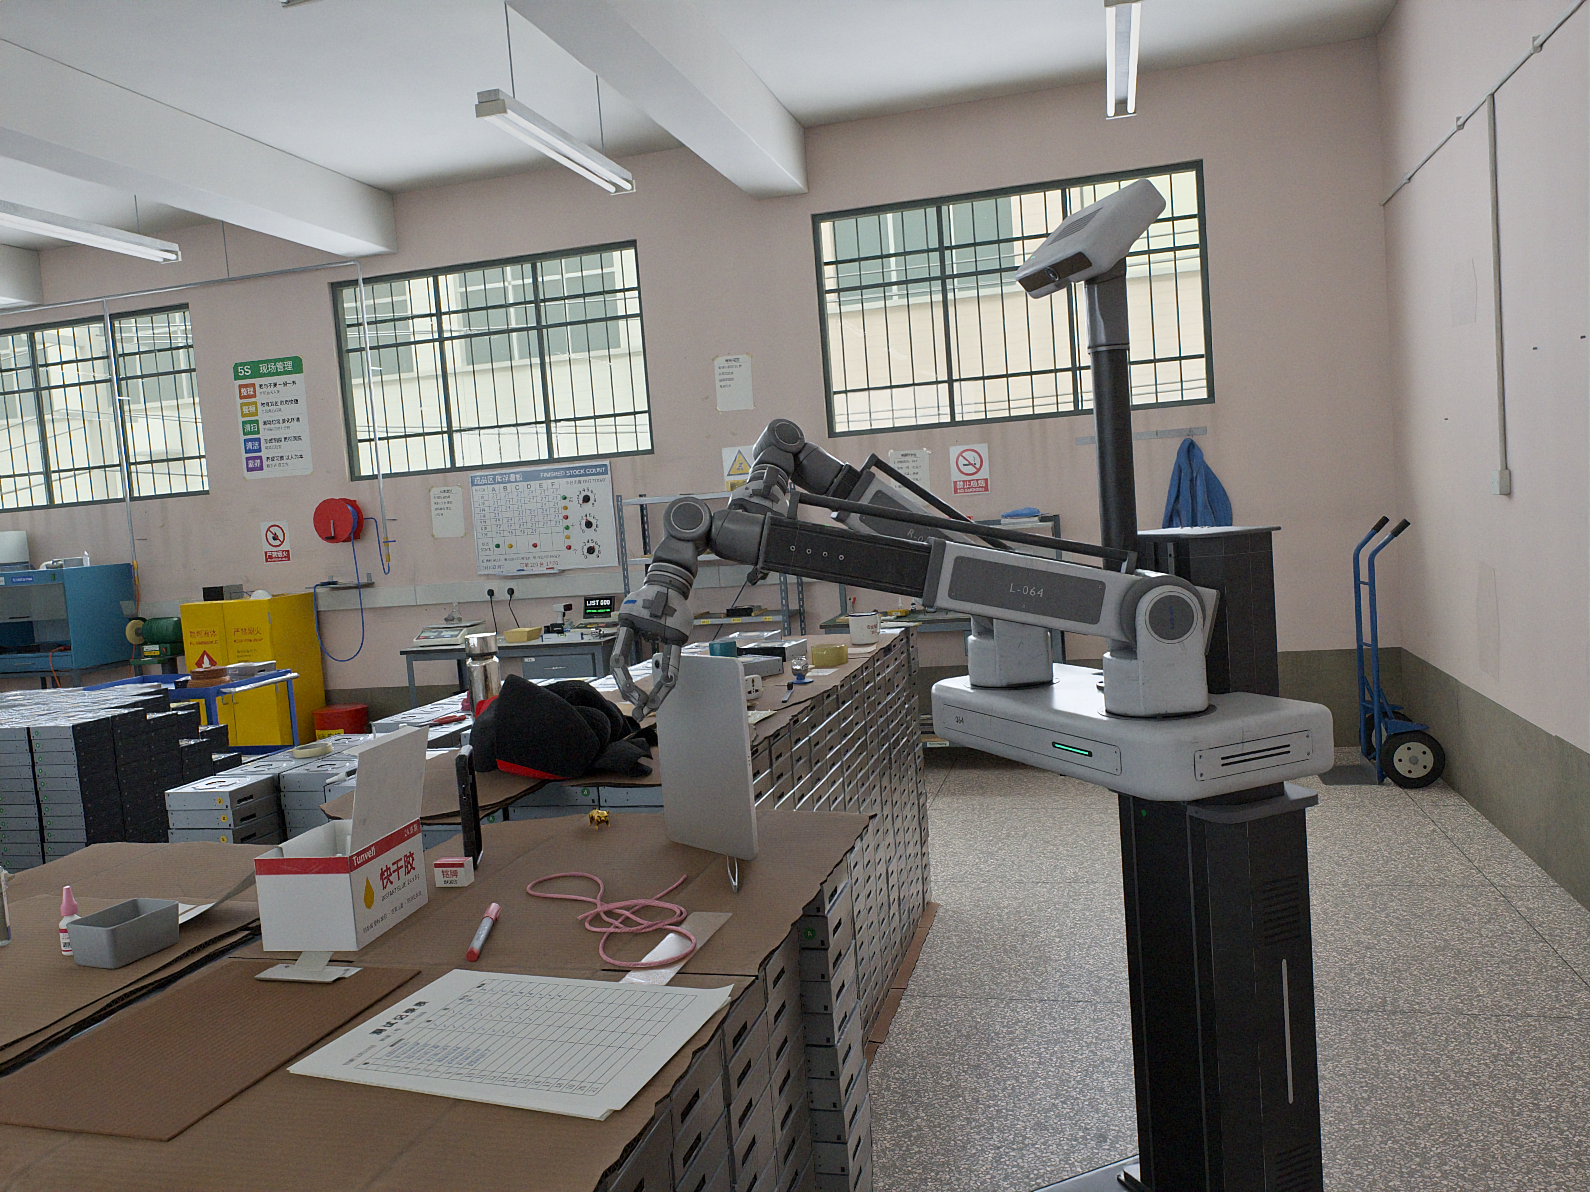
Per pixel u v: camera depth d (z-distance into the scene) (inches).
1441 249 188.45
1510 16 151.96
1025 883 168.03
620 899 52.90
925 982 136.53
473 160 256.14
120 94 200.70
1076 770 62.05
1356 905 150.11
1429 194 193.43
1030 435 244.79
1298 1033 68.20
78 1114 36.17
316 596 289.26
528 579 274.46
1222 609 66.38
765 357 257.56
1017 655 70.54
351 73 203.14
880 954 129.97
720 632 265.61
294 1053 39.33
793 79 222.11
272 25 182.01
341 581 289.21
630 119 237.48
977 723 70.58
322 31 185.51
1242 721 57.85
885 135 247.00
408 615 285.32
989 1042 120.49
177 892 58.49
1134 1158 79.71
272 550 293.31
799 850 58.43
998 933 149.88
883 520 71.13
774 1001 54.51
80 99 192.68
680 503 60.37
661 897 52.85
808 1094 59.18
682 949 46.22
